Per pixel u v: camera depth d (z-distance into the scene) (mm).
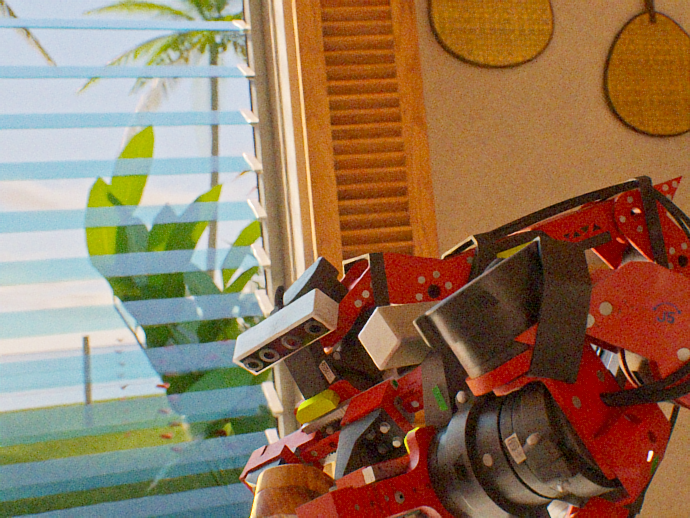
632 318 400
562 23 1827
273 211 1667
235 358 673
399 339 456
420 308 484
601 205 779
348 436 600
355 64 1540
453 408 476
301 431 679
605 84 1830
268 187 1669
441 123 1717
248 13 1699
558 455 395
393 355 462
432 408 484
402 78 1535
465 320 410
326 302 647
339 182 1513
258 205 1691
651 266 401
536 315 411
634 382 455
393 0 1546
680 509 1792
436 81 1724
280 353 664
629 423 404
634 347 399
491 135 1748
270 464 650
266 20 1670
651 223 788
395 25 1542
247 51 1729
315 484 569
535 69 1795
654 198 791
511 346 407
